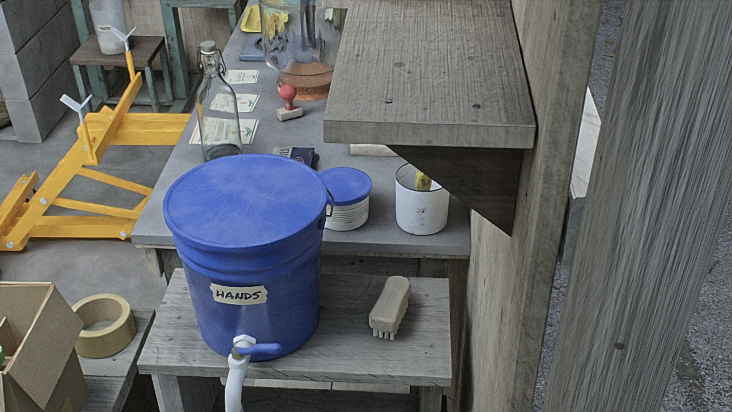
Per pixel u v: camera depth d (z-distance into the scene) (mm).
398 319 1103
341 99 631
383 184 1368
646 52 472
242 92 1654
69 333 1102
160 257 1314
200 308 1057
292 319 1059
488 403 902
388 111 614
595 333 599
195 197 1029
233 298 1006
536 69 623
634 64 483
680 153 491
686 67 460
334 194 1232
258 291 1000
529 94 639
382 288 1207
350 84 652
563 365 648
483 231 1030
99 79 3387
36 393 1008
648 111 487
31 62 3128
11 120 3183
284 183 1055
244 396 1388
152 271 1316
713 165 497
